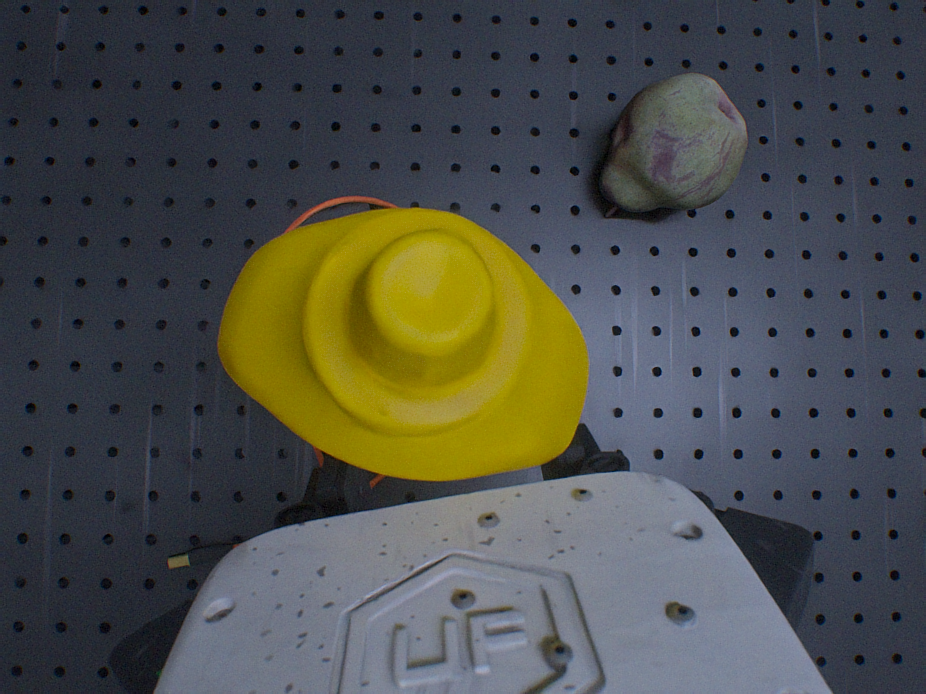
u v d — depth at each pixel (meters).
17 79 0.368
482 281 0.085
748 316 0.376
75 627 0.339
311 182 0.370
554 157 0.380
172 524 0.348
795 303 0.379
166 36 0.375
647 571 0.096
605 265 0.375
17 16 0.371
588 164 0.380
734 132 0.316
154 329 0.357
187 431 0.353
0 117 0.365
